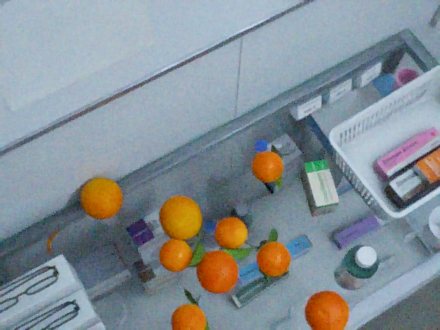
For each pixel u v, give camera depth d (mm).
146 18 796
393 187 1140
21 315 1004
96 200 1087
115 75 869
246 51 1036
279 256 1046
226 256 1064
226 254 1070
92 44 781
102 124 986
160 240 1316
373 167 1195
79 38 758
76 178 1096
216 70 1039
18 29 688
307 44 1143
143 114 1031
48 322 1024
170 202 1090
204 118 1172
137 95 969
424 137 1190
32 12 678
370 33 1257
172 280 1649
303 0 968
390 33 1315
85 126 964
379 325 2059
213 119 1198
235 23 924
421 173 1136
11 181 983
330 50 1222
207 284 1054
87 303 1036
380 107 1164
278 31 1041
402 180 1145
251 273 1353
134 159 1158
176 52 904
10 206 1051
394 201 1163
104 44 795
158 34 842
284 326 1630
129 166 1172
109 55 820
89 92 870
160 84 979
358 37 1242
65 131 944
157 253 1382
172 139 1174
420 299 2094
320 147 1373
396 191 1137
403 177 1148
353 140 1212
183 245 1083
